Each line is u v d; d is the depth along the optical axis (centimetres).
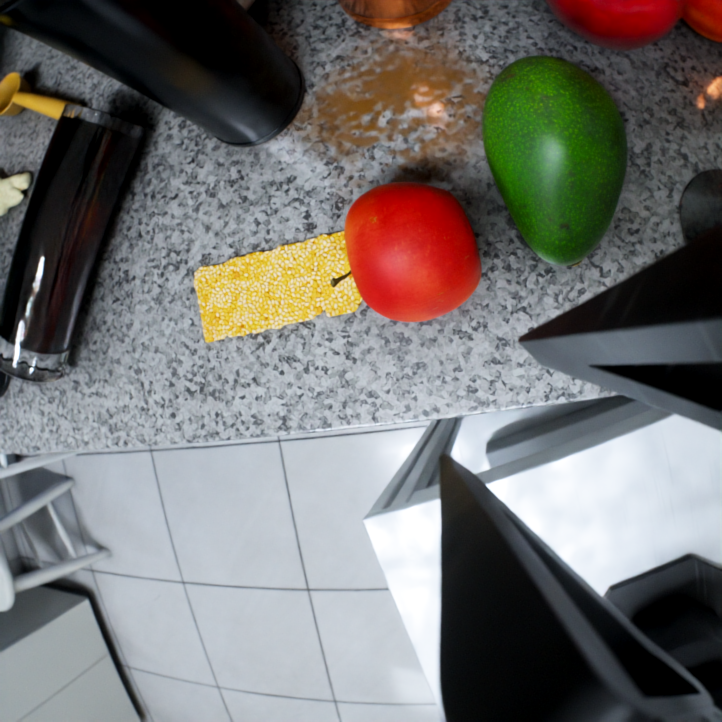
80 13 12.0
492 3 24.5
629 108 23.4
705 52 21.5
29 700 101.7
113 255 31.5
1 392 34.8
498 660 5.2
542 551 8.6
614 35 19.5
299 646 132.0
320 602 129.1
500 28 24.6
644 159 23.6
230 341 29.8
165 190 30.2
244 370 29.7
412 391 27.6
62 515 150.1
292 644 132.5
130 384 31.8
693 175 22.9
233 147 28.9
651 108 23.1
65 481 143.3
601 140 18.5
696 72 22.0
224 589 135.9
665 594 39.1
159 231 30.5
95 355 32.4
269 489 129.4
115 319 31.8
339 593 127.5
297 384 29.0
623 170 19.9
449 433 88.7
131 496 140.9
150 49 16.0
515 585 6.0
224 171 29.1
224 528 133.8
